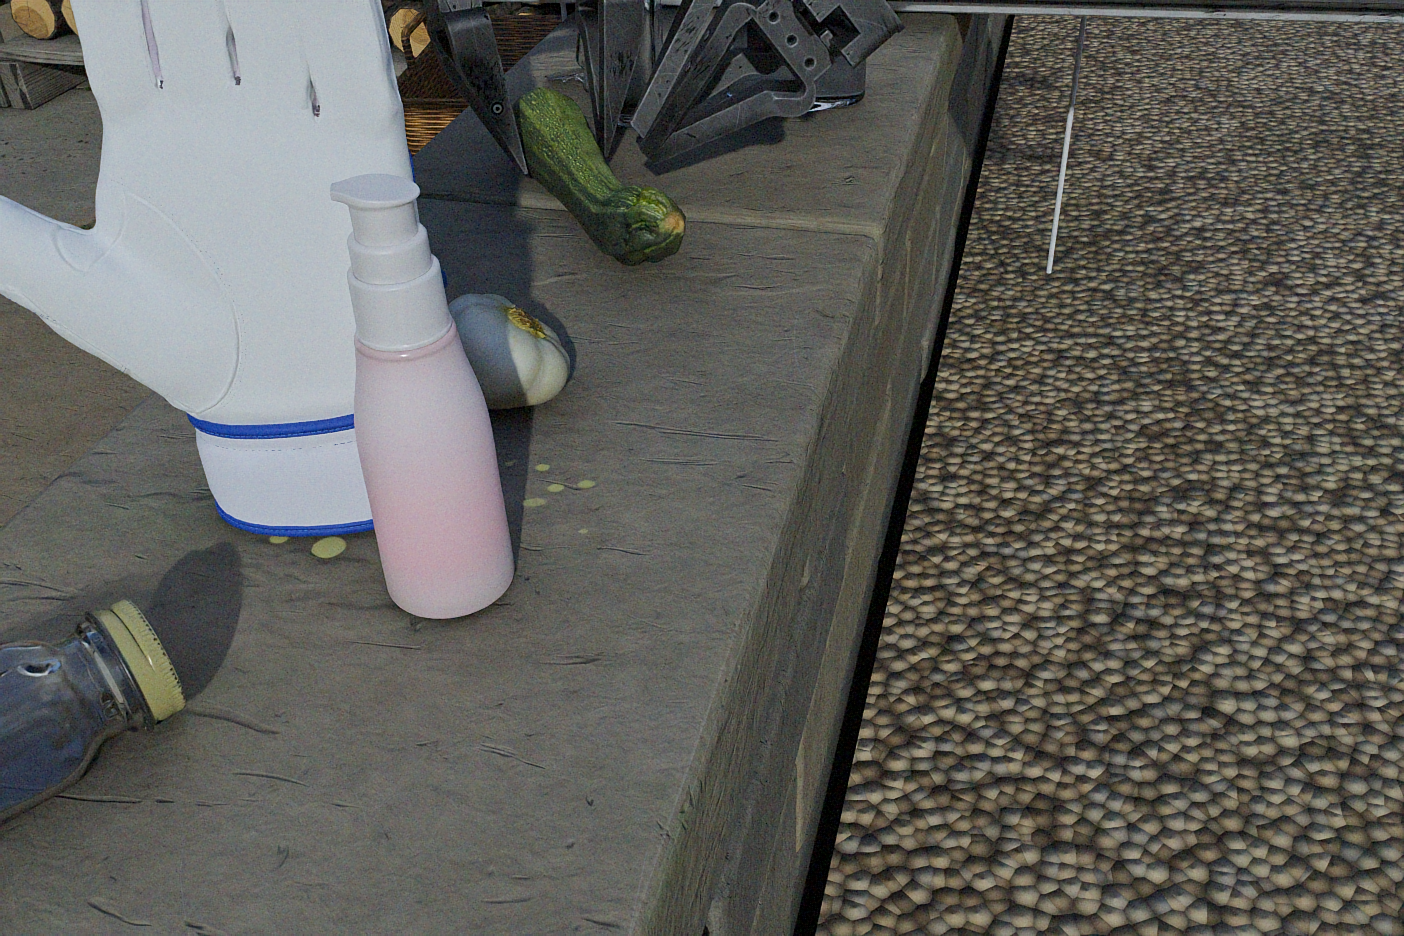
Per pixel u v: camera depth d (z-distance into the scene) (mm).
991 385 1328
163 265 364
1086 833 872
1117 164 1770
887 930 817
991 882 843
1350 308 1432
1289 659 998
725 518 417
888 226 607
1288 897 827
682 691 355
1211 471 1197
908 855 862
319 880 309
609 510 422
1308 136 1828
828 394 484
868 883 845
